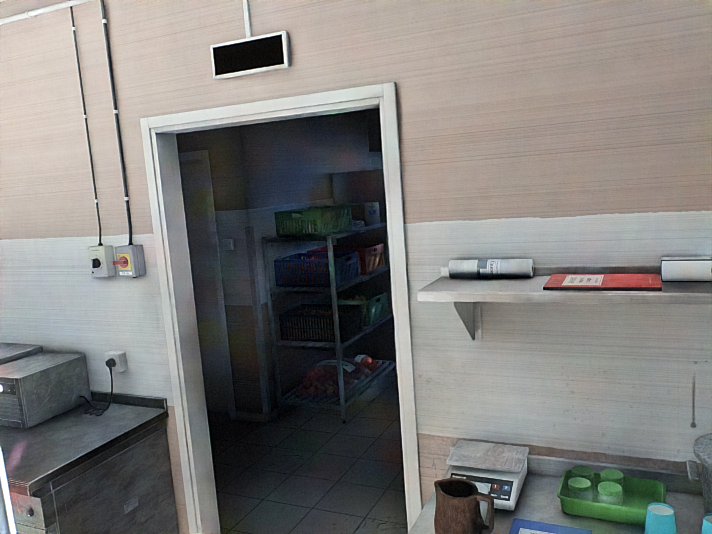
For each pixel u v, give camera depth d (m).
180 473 2.682
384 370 5.509
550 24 1.790
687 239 1.731
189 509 2.677
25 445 2.360
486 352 2.025
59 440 2.384
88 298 2.746
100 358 2.774
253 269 4.692
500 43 1.855
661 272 1.675
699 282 1.634
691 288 1.568
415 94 1.988
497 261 1.909
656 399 1.832
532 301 1.679
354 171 5.772
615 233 1.806
